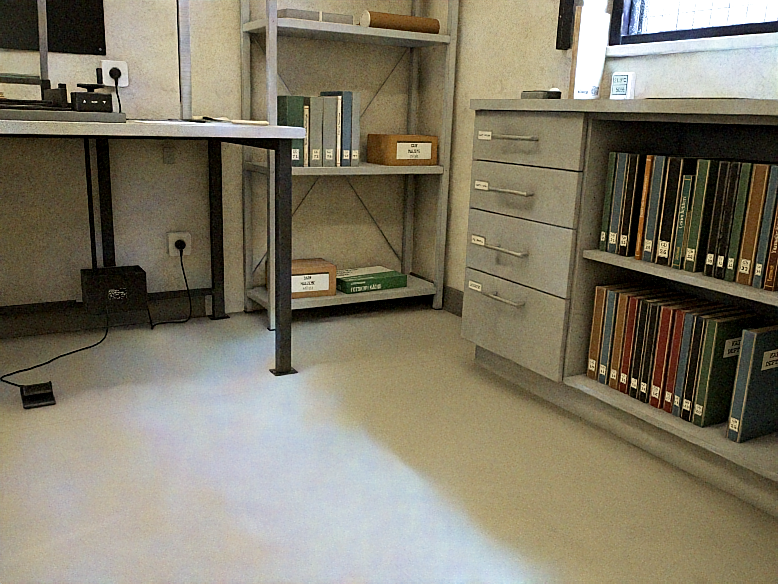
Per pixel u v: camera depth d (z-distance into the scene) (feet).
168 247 8.839
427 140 9.607
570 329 6.376
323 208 9.908
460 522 4.803
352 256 10.312
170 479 5.224
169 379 7.139
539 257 6.544
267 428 6.118
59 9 7.759
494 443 5.989
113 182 8.460
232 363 7.651
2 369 7.245
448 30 9.185
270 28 7.980
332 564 4.308
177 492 5.051
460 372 7.627
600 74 7.111
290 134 6.673
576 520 4.878
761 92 5.880
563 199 6.211
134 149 8.494
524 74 8.317
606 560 4.444
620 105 5.499
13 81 7.179
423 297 10.569
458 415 6.525
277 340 7.343
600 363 6.347
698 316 5.441
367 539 4.574
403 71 10.048
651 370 5.870
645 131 6.277
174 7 8.360
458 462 5.637
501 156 6.877
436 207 10.143
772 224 4.873
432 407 6.684
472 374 7.580
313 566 4.283
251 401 6.672
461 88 9.383
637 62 6.922
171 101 8.581
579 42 6.648
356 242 10.293
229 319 9.246
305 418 6.345
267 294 9.258
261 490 5.117
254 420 6.266
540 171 6.428
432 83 9.946
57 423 6.070
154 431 5.985
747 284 5.073
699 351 5.461
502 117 6.811
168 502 4.919
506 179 6.844
